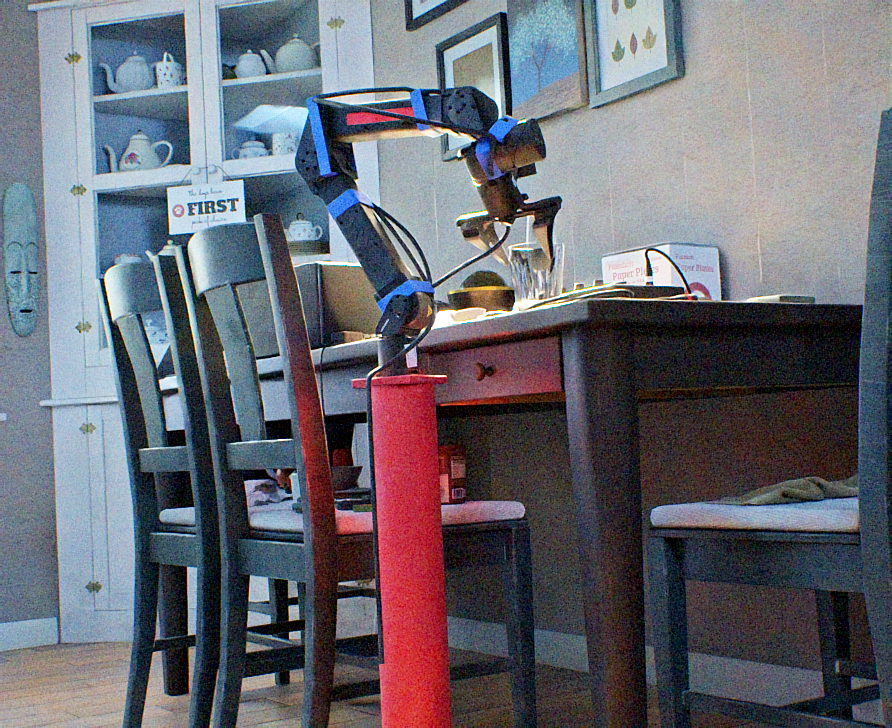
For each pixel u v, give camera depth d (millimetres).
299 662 2486
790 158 2643
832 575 1726
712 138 2824
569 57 3159
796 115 2628
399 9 3883
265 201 4636
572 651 3233
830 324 2027
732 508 1863
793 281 2642
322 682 2121
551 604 3321
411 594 1863
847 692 1899
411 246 3849
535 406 3201
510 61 3357
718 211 2812
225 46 4663
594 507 1810
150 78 4302
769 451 2703
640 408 3030
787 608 2670
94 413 4194
